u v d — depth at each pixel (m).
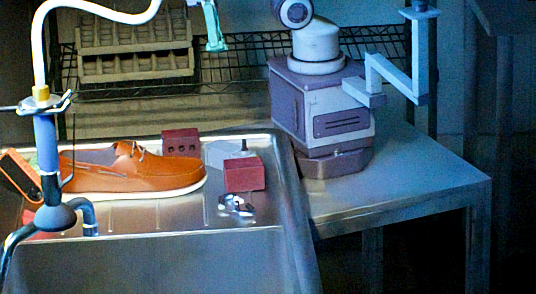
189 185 3.105
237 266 2.964
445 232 4.927
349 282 4.662
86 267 2.945
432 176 3.339
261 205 3.045
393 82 3.050
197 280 2.969
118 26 4.402
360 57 4.698
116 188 3.087
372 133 3.369
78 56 4.223
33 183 3.075
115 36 4.217
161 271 2.958
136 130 4.739
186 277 2.966
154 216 3.016
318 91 3.281
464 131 4.727
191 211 3.031
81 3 2.300
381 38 4.517
